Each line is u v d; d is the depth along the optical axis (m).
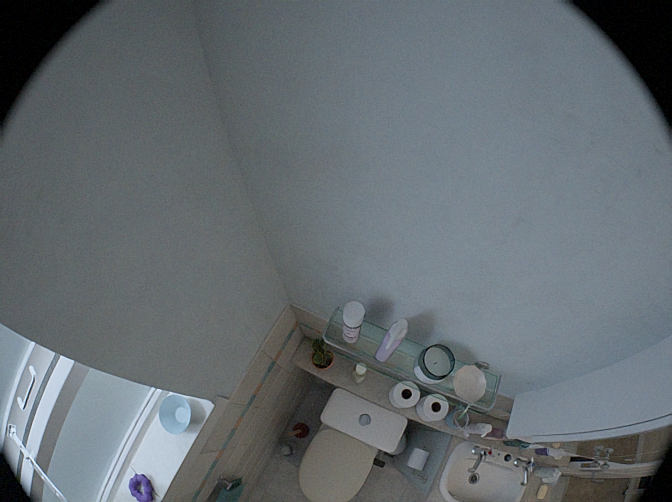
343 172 0.300
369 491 1.389
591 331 0.272
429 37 0.129
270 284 0.663
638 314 0.188
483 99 0.153
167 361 0.386
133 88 0.159
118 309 0.263
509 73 0.121
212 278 0.437
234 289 0.517
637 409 0.175
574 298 0.254
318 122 0.251
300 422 1.655
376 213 0.334
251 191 0.421
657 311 0.158
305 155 0.302
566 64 0.084
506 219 0.237
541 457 0.752
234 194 0.402
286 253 0.558
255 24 0.161
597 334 0.267
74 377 0.288
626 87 0.057
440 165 0.230
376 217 0.340
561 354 0.357
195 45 0.187
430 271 0.378
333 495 1.060
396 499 1.344
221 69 0.222
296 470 1.481
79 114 0.121
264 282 0.629
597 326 0.257
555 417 0.390
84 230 0.185
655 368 0.167
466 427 0.872
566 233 0.200
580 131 0.119
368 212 0.340
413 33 0.131
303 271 0.594
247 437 0.918
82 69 0.093
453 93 0.162
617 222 0.147
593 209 0.160
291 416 1.613
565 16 0.050
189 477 0.549
